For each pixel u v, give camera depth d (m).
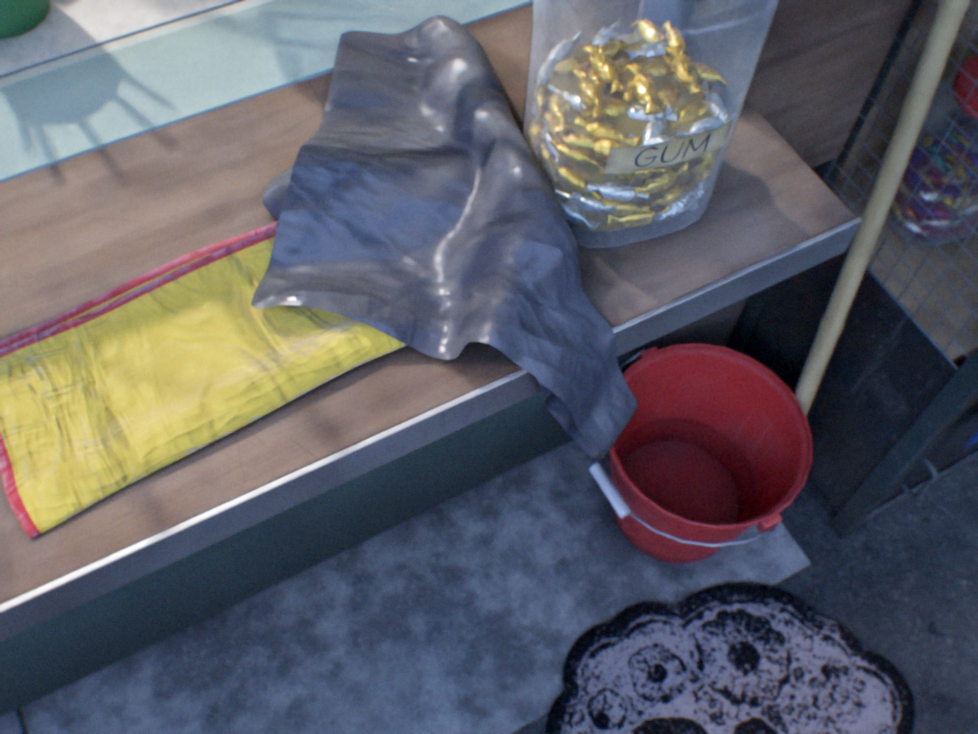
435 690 1.413
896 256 1.264
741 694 1.416
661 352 1.435
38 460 0.574
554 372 0.599
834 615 1.490
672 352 1.441
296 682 1.413
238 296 0.641
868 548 1.548
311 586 1.487
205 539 0.581
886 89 1.201
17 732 1.364
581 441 0.699
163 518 0.563
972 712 1.418
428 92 0.732
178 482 0.575
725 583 1.506
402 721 1.390
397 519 1.524
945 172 1.076
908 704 1.416
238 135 0.719
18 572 0.544
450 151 0.693
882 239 1.206
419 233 0.662
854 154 1.295
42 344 0.615
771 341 1.512
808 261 0.703
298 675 1.418
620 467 1.341
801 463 1.354
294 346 0.616
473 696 1.410
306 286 0.625
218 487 0.574
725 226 0.688
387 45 0.770
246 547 1.338
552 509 1.564
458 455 1.449
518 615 1.473
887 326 1.260
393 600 1.479
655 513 1.342
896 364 1.273
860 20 0.967
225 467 0.580
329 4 0.797
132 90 0.739
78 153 0.706
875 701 1.416
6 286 0.643
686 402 1.531
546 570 1.511
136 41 0.767
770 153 0.726
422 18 0.792
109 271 0.652
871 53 1.026
